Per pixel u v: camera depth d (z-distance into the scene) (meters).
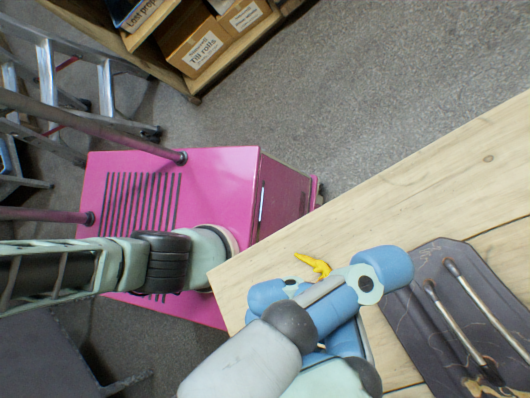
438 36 1.280
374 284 0.108
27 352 1.508
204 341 1.621
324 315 0.099
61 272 0.483
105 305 1.998
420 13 1.323
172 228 0.987
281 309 0.097
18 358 1.472
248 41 1.596
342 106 1.428
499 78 1.171
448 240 0.380
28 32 1.610
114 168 1.154
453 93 1.227
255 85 1.666
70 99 2.131
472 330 0.360
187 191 0.979
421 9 1.324
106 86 1.783
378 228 0.439
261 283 0.141
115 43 1.365
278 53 1.622
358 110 1.391
